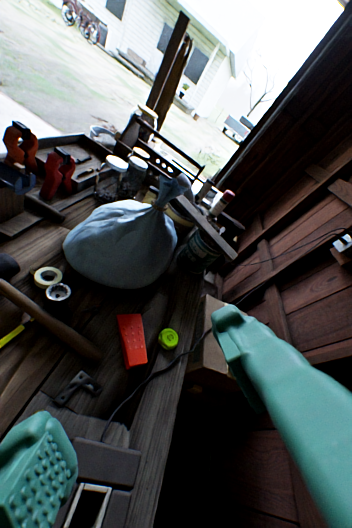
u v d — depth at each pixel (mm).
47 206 568
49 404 338
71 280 498
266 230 1698
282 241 1544
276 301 1146
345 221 1119
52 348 390
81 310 465
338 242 901
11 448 72
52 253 517
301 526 546
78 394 367
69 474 77
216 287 1684
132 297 564
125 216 473
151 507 326
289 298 1134
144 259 492
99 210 492
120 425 371
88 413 358
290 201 1820
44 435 77
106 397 387
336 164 1532
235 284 1785
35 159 650
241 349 67
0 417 301
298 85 1468
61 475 74
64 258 526
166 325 566
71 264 483
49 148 784
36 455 69
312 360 738
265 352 61
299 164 1873
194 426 948
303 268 1167
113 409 381
